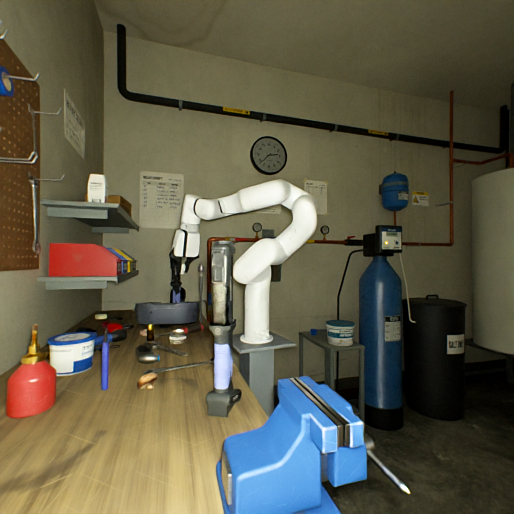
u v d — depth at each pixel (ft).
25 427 1.829
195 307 4.646
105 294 6.616
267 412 3.641
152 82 6.983
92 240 5.726
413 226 9.105
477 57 7.578
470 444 6.408
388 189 8.139
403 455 5.993
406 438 6.556
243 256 3.465
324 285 8.186
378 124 8.799
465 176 9.748
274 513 1.111
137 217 6.836
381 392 6.906
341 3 5.967
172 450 1.586
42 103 3.499
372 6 6.045
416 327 7.612
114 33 6.773
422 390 7.512
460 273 9.617
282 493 1.122
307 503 1.150
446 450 6.184
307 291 8.035
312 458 1.160
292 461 1.135
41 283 3.466
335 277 8.290
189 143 7.203
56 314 3.933
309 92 8.160
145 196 6.886
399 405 6.962
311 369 8.031
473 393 8.829
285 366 7.816
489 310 8.266
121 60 6.508
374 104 8.770
